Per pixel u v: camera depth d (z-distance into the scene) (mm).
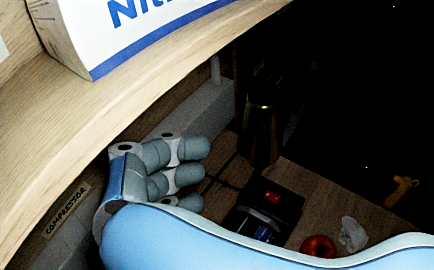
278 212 368
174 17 128
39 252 242
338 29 1185
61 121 93
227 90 439
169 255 63
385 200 422
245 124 383
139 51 121
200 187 496
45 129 91
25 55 154
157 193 188
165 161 176
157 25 121
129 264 65
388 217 396
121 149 149
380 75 2074
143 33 116
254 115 350
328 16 1343
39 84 122
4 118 105
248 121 369
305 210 441
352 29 1120
